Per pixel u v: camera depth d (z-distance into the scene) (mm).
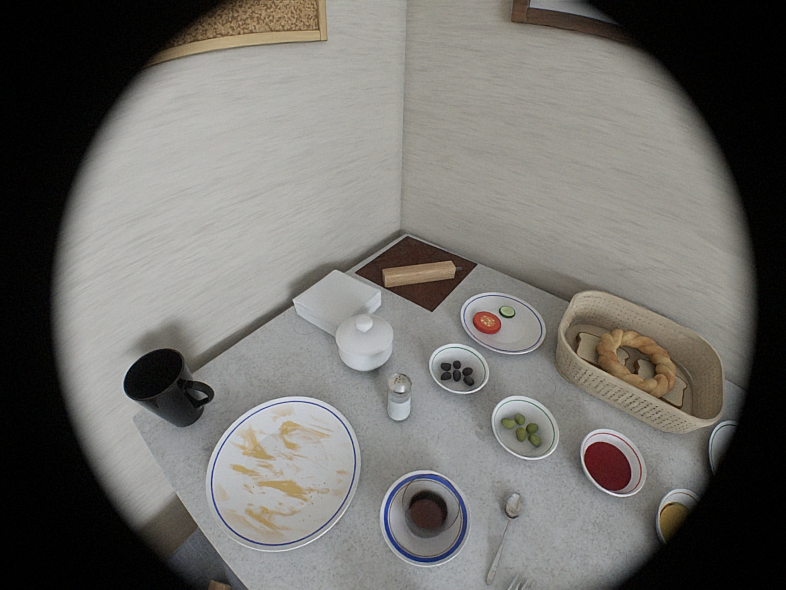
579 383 508
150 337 462
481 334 595
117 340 417
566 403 497
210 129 404
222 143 427
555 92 500
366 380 519
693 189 442
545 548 343
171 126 360
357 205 730
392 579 320
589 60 439
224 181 457
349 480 388
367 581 317
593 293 601
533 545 346
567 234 629
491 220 723
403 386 416
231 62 379
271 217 557
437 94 633
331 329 580
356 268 751
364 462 421
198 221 452
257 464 405
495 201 691
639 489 361
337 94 545
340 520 365
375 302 631
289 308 641
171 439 424
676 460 417
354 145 638
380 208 805
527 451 431
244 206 504
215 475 379
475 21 506
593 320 629
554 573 321
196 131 390
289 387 504
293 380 514
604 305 608
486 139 626
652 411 439
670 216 489
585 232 603
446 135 675
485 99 581
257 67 411
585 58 441
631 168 491
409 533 354
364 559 334
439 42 567
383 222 843
